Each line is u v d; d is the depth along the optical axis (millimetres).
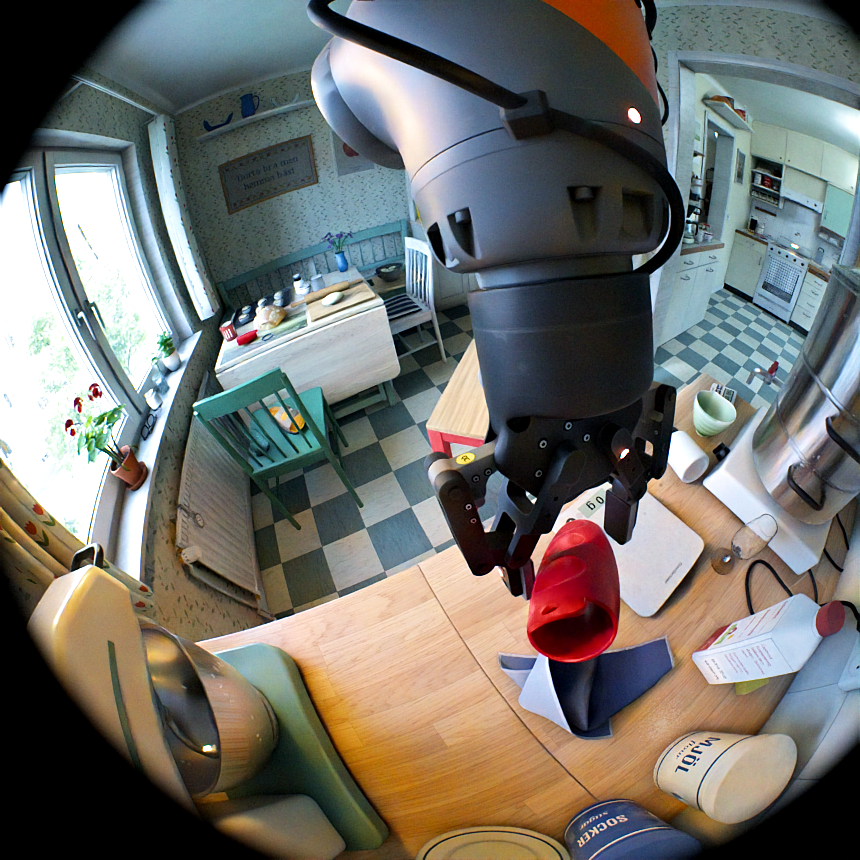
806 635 116
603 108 59
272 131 1497
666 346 2392
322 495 1504
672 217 83
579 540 163
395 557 1258
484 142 68
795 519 319
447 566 424
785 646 129
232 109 1180
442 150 75
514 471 124
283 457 1137
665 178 67
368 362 1645
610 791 131
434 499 1493
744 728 138
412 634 342
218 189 1513
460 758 198
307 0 490
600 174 67
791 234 2487
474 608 373
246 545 1042
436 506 1462
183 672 159
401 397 2073
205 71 660
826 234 1923
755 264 2838
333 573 1178
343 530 1353
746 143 2072
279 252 2119
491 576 410
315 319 1408
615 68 53
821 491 260
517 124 58
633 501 169
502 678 291
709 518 431
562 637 124
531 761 190
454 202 83
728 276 3278
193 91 791
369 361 1645
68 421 317
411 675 294
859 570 197
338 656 305
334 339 1464
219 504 979
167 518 658
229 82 968
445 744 215
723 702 190
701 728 170
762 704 156
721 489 433
